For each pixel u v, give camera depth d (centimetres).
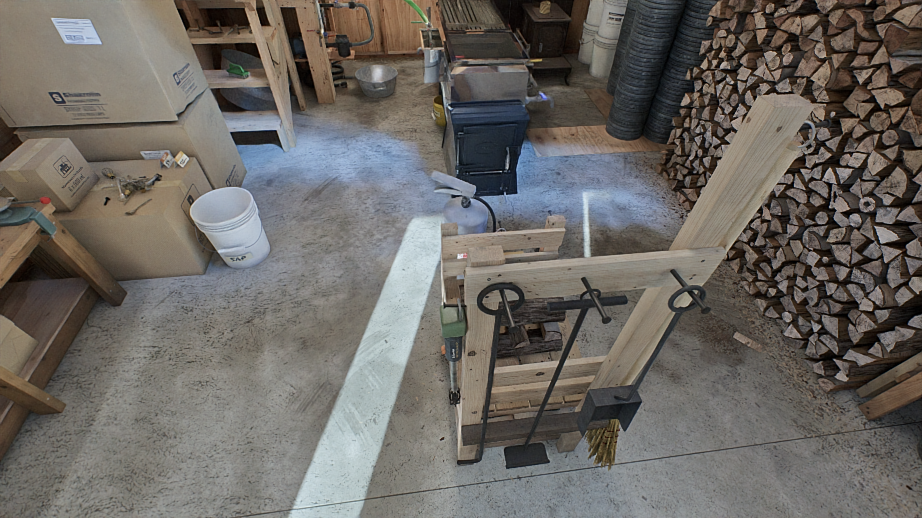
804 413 179.1
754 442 170.0
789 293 201.4
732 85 227.0
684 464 163.5
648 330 97.9
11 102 194.9
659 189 288.8
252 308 210.6
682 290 71.9
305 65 415.3
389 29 426.8
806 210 187.4
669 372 191.1
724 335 205.9
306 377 185.2
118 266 212.8
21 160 178.6
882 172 158.2
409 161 305.5
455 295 164.1
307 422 171.4
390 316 209.2
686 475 160.7
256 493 153.0
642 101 306.8
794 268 199.6
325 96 360.9
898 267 152.9
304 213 262.4
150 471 157.2
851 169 168.4
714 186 67.8
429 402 178.6
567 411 165.5
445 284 168.0
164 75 201.1
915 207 147.6
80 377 182.7
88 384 180.6
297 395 179.3
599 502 153.5
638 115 315.2
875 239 160.9
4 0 168.3
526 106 370.0
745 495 156.3
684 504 153.7
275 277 225.2
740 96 221.7
